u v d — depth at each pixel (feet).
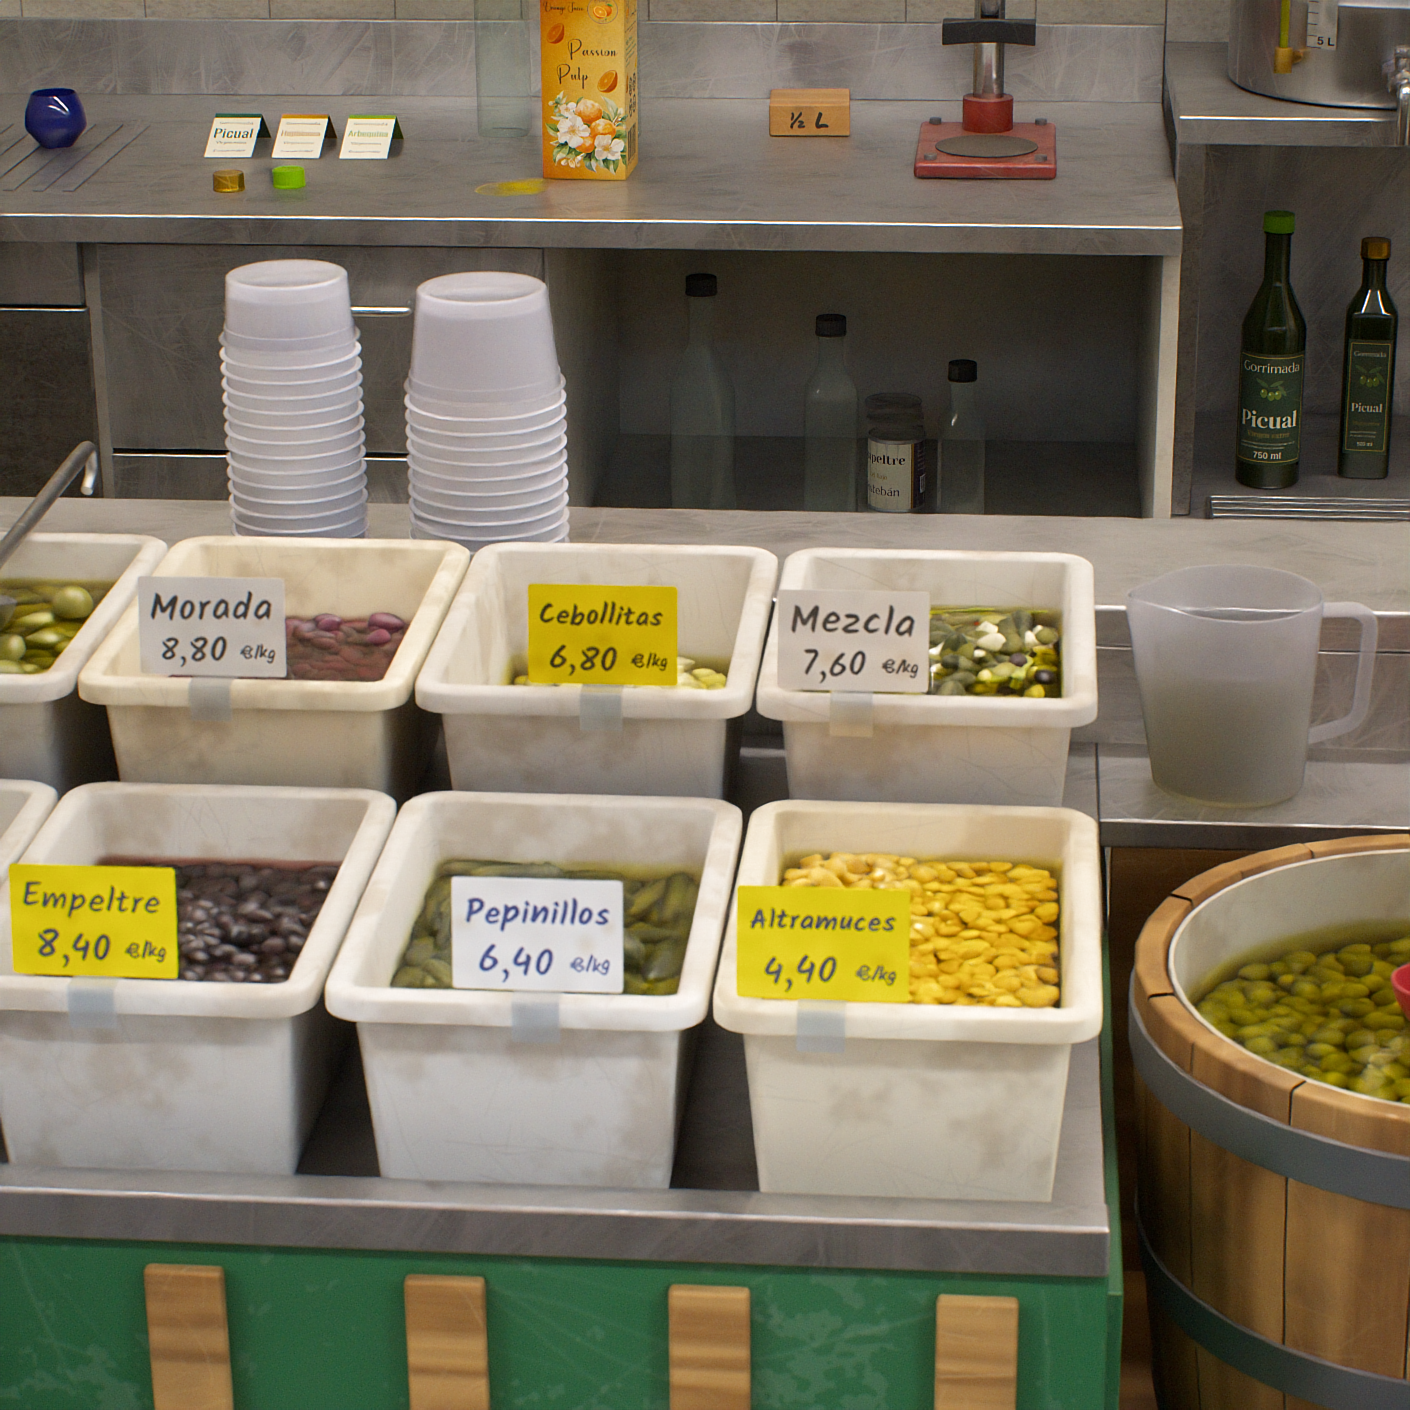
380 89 13.365
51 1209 6.186
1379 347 12.493
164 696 7.021
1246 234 13.254
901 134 12.612
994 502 12.915
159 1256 6.224
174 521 8.434
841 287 13.500
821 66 13.180
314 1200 6.135
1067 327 13.477
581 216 11.433
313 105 13.217
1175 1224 6.637
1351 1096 6.216
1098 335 13.477
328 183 11.938
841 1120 6.178
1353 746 7.862
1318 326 13.359
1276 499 12.151
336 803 6.973
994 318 13.490
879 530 8.318
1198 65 12.603
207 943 6.621
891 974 6.028
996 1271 6.060
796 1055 6.127
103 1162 6.360
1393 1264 6.249
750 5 13.160
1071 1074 6.798
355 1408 6.304
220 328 11.693
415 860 6.779
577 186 11.854
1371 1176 6.189
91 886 6.126
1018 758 6.962
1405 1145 6.148
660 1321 6.179
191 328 11.702
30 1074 6.290
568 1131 6.240
